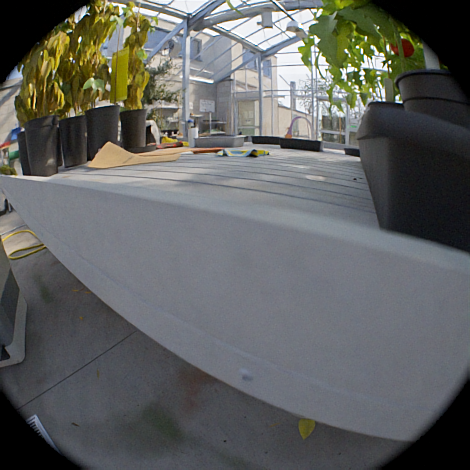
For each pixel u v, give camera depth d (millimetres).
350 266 80
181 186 359
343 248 79
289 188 342
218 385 809
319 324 95
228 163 590
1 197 2928
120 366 854
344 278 83
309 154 916
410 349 73
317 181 405
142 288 168
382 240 77
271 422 649
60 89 664
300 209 254
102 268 202
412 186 116
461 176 93
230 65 7246
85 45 616
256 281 106
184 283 136
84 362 836
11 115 2848
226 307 123
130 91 1000
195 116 7207
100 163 668
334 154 1035
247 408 711
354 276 80
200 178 412
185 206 114
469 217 99
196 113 7398
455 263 58
